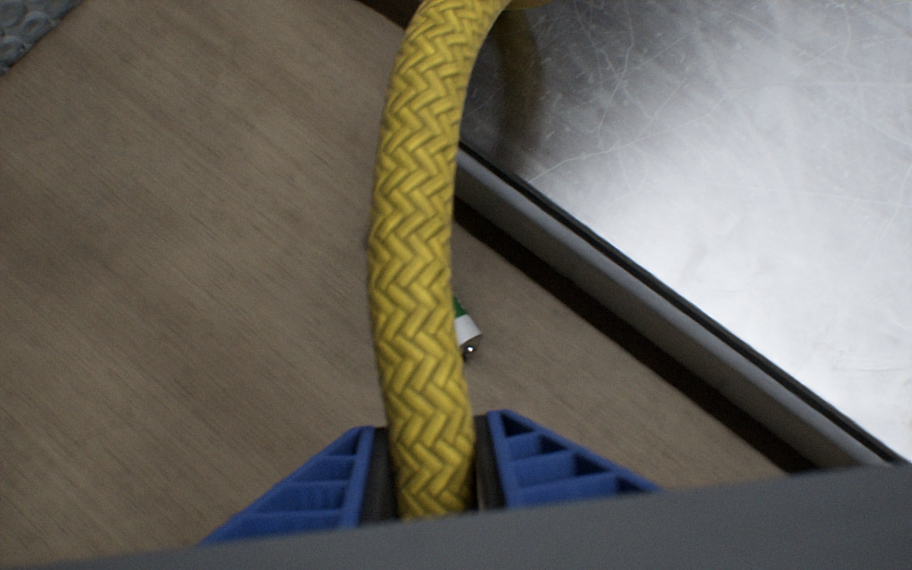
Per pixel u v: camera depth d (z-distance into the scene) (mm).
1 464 256
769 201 238
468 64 135
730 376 236
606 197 240
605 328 261
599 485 99
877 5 255
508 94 251
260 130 285
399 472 119
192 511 250
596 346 259
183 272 271
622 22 256
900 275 231
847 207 237
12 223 278
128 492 252
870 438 220
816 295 230
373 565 53
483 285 266
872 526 51
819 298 230
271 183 279
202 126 286
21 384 262
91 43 297
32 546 248
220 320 266
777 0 257
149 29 297
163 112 288
